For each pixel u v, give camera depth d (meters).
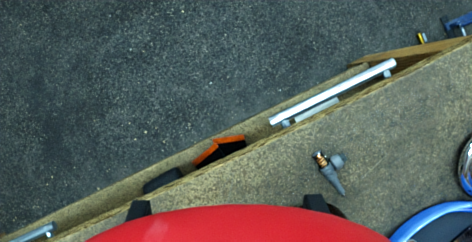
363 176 0.358
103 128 1.258
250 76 1.224
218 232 0.053
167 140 1.255
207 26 1.213
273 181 0.361
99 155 1.269
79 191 1.285
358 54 1.205
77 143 1.267
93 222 0.380
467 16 1.154
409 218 0.360
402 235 0.335
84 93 1.249
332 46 1.205
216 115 1.241
